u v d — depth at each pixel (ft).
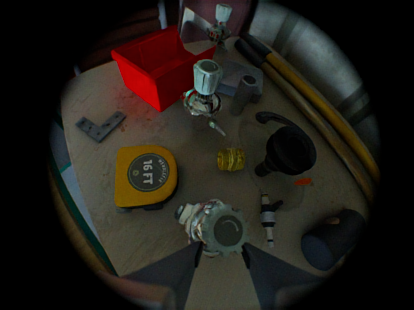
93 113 0.735
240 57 1.202
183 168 0.714
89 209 0.558
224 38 1.001
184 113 0.847
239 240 0.301
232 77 0.911
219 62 1.112
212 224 0.303
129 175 0.527
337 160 0.947
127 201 0.491
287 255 0.639
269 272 0.193
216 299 0.519
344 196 0.839
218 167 0.732
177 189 0.637
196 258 0.285
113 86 0.832
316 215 0.750
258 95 0.929
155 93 0.677
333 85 1.254
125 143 0.707
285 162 0.489
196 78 0.526
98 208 0.569
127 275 0.165
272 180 0.783
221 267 0.574
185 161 0.731
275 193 0.756
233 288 0.547
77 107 0.730
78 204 1.931
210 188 0.701
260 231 0.664
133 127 0.749
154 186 0.529
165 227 0.597
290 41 1.445
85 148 0.654
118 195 0.492
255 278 0.230
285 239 0.669
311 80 1.407
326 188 0.834
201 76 0.496
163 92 0.703
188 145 0.769
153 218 0.601
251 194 0.728
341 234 0.545
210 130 0.834
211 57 0.833
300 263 0.633
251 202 0.712
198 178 0.709
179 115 0.835
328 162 0.920
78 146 0.650
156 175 0.547
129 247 0.538
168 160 0.580
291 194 0.771
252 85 0.696
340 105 1.302
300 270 0.190
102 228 0.542
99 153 0.660
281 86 1.059
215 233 0.299
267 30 1.487
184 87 0.843
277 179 0.791
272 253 0.632
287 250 0.649
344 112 1.361
